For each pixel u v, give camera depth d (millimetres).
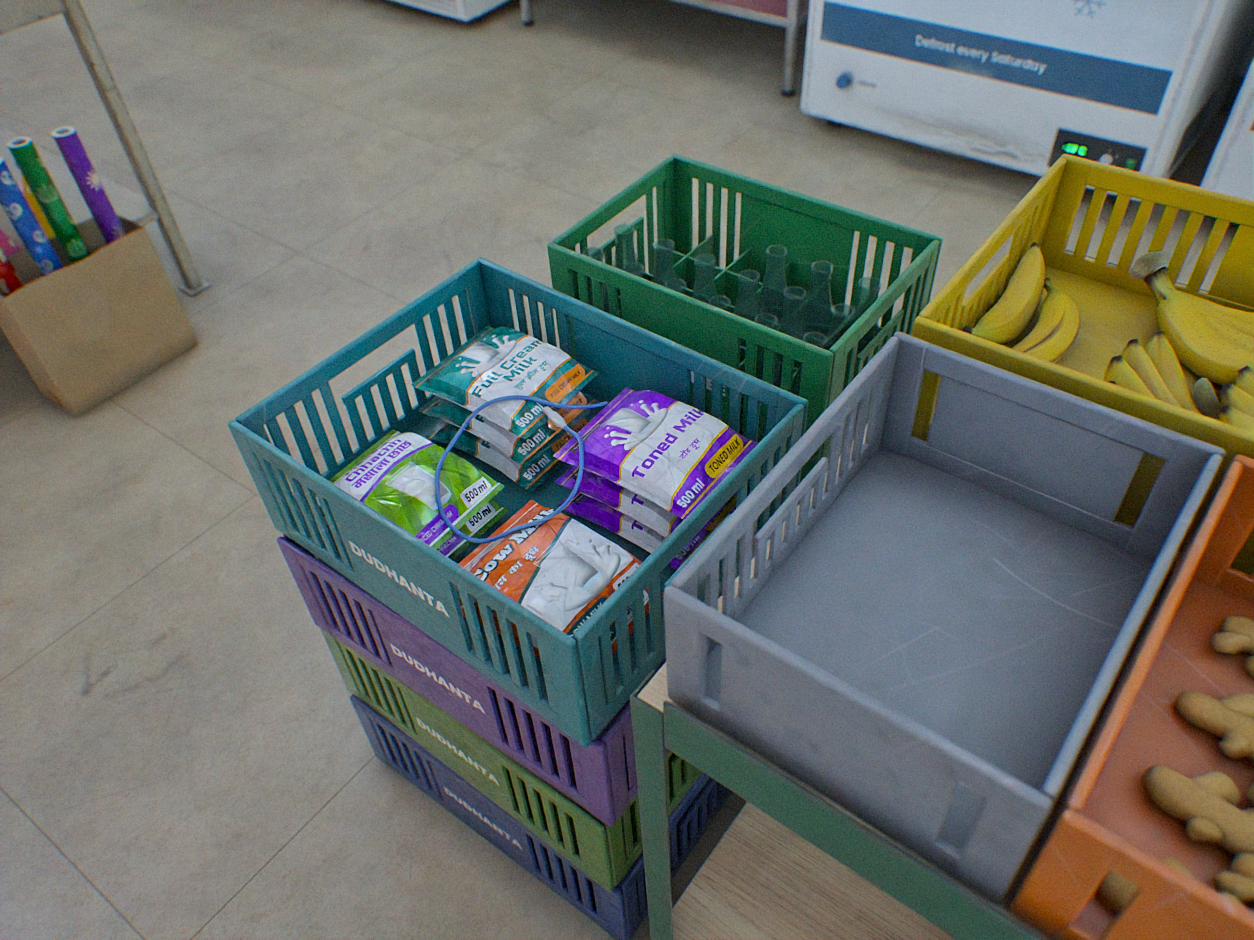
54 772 1501
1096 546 859
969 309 1015
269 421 1056
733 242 1399
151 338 2140
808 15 2849
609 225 2516
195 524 1847
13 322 1929
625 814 1090
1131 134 2287
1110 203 2471
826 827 709
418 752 1325
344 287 2374
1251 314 1004
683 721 750
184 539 1822
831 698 630
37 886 1380
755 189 1316
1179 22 2102
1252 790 685
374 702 1329
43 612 1718
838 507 904
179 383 2143
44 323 1946
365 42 3405
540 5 3571
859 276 1299
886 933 1128
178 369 2178
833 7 2540
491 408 1094
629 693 951
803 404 1003
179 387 2134
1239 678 763
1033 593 827
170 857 1398
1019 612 814
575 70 3175
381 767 1478
